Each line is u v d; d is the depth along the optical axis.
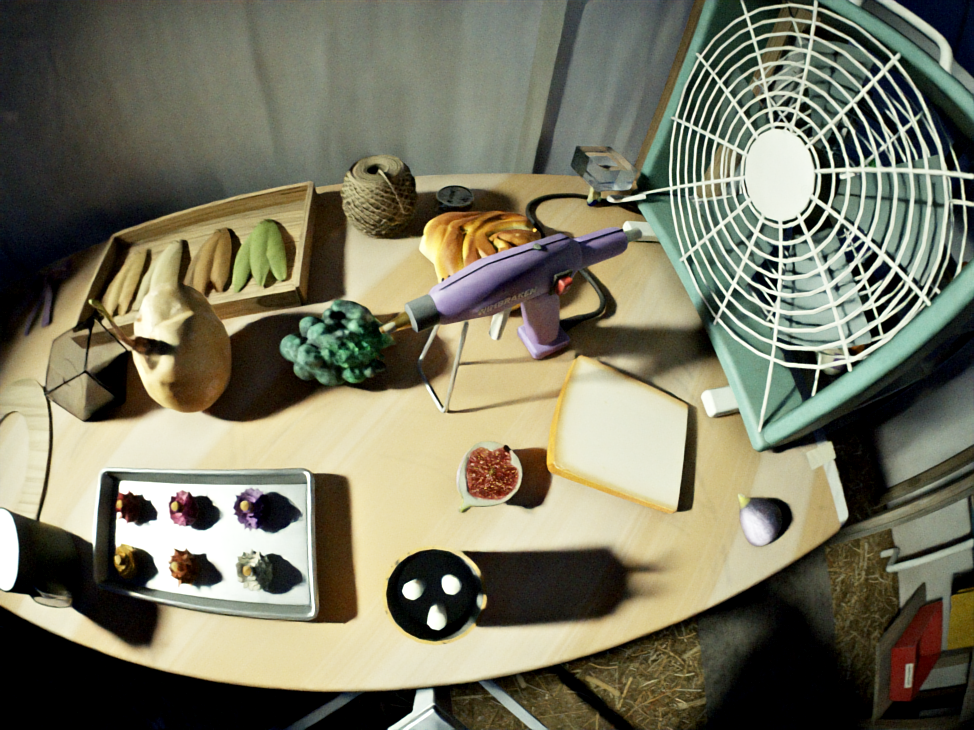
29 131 0.246
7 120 0.196
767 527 0.295
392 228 0.440
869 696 0.591
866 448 1.172
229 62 0.341
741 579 0.292
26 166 0.290
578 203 0.520
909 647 0.449
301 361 0.321
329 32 0.350
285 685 0.234
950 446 0.675
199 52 0.309
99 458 0.301
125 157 0.394
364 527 0.307
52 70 0.195
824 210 0.232
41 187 0.341
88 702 0.529
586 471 0.324
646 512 0.325
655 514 0.324
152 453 0.313
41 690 0.450
